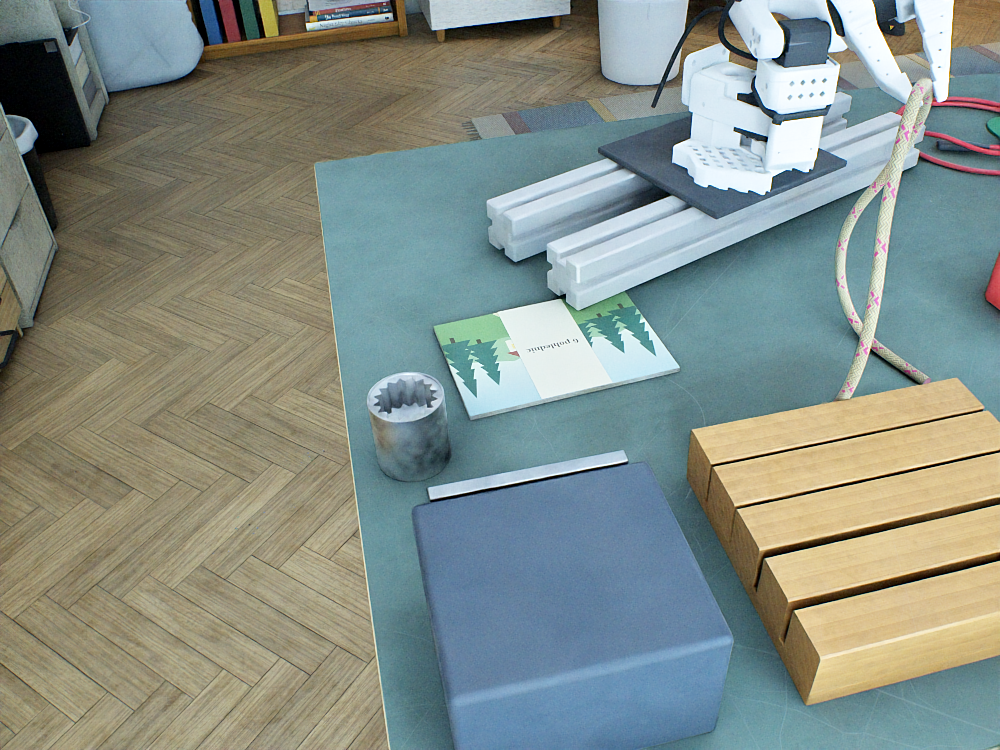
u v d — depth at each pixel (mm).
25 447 1724
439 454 544
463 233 772
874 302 485
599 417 583
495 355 632
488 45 3317
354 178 863
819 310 662
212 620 1391
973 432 498
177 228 2363
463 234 771
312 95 3027
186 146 2764
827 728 410
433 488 438
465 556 405
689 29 757
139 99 3094
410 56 3269
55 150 2793
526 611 380
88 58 2966
